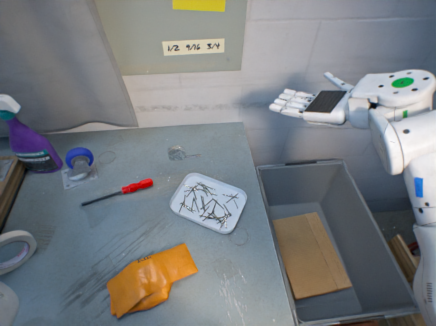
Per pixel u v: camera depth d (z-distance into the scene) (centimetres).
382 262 93.3
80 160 77.1
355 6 71.8
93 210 75.3
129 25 67.6
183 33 70.8
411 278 89.4
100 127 94.5
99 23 60.6
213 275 65.0
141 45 72.0
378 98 42.6
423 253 38.7
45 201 76.7
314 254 113.0
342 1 70.4
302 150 117.4
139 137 93.6
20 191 78.7
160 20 67.6
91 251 68.0
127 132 95.0
